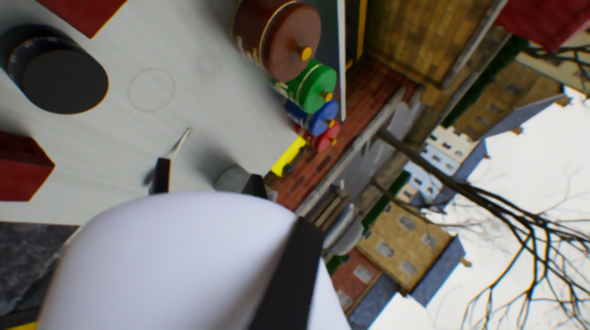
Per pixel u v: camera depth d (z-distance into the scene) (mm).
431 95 2753
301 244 68
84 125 323
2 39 223
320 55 604
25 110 269
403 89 2788
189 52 370
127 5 280
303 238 71
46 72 222
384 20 2441
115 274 52
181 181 540
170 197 68
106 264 53
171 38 338
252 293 55
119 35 291
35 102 229
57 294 52
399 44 2557
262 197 102
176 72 374
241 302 52
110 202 431
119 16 280
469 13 1862
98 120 332
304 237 72
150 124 395
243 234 65
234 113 533
